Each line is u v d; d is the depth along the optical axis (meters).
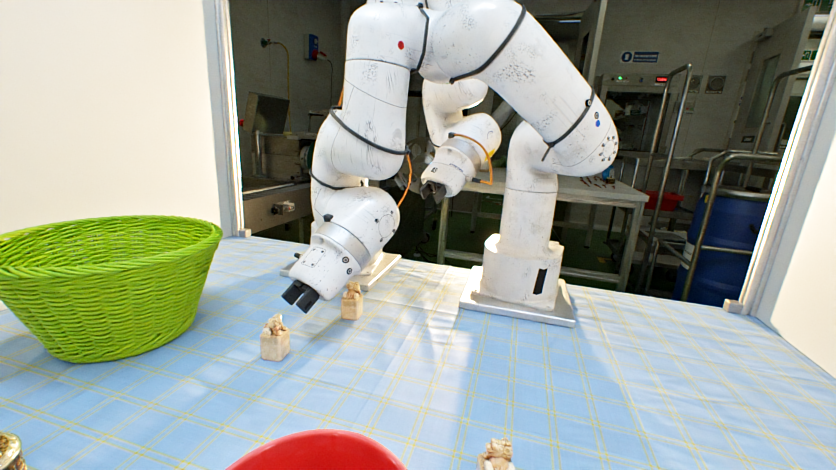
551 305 0.571
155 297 0.398
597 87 4.035
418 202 2.730
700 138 3.885
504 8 0.361
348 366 0.423
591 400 0.392
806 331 0.511
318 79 4.275
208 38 0.745
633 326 0.559
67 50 0.525
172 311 0.429
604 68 3.978
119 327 0.387
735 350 0.510
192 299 0.455
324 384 0.391
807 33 2.843
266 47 3.407
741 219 1.614
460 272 0.736
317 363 0.425
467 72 0.405
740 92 3.697
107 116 0.585
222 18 0.749
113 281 0.357
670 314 0.608
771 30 3.292
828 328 0.477
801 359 0.498
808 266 0.523
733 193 1.626
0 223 0.480
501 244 0.604
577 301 0.635
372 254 0.474
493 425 0.350
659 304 0.644
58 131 0.527
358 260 0.452
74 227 0.483
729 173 3.703
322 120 4.470
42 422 0.322
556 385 0.413
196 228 0.523
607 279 2.198
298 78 3.919
